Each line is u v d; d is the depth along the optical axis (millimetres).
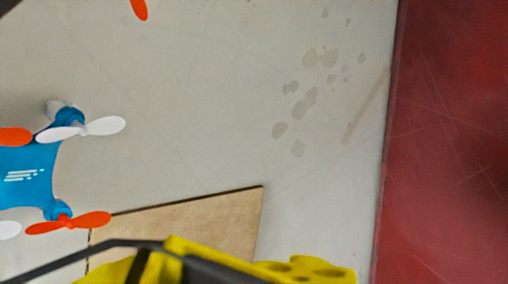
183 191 382
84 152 349
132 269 134
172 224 380
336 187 433
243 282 142
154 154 367
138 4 314
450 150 404
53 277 361
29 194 321
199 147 379
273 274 160
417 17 402
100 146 352
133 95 352
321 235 439
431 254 426
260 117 392
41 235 351
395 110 424
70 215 334
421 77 407
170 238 157
